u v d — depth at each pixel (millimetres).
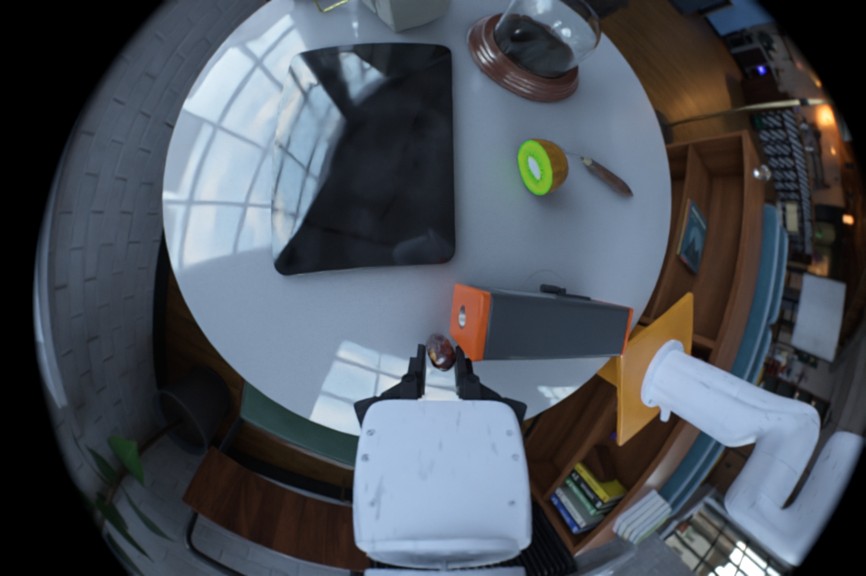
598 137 252
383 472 110
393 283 236
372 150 196
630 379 326
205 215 167
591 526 752
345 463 566
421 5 132
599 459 850
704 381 246
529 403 310
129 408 401
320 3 126
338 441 544
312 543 323
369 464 115
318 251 205
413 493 101
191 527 163
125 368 404
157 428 595
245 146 164
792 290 2576
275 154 171
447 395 277
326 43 153
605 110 246
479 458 122
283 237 193
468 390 184
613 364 405
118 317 363
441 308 253
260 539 258
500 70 194
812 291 1308
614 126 254
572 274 282
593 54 221
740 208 654
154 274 559
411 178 211
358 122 185
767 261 538
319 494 976
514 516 93
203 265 177
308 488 972
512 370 290
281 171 177
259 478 380
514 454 127
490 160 231
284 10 114
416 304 246
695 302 854
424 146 206
